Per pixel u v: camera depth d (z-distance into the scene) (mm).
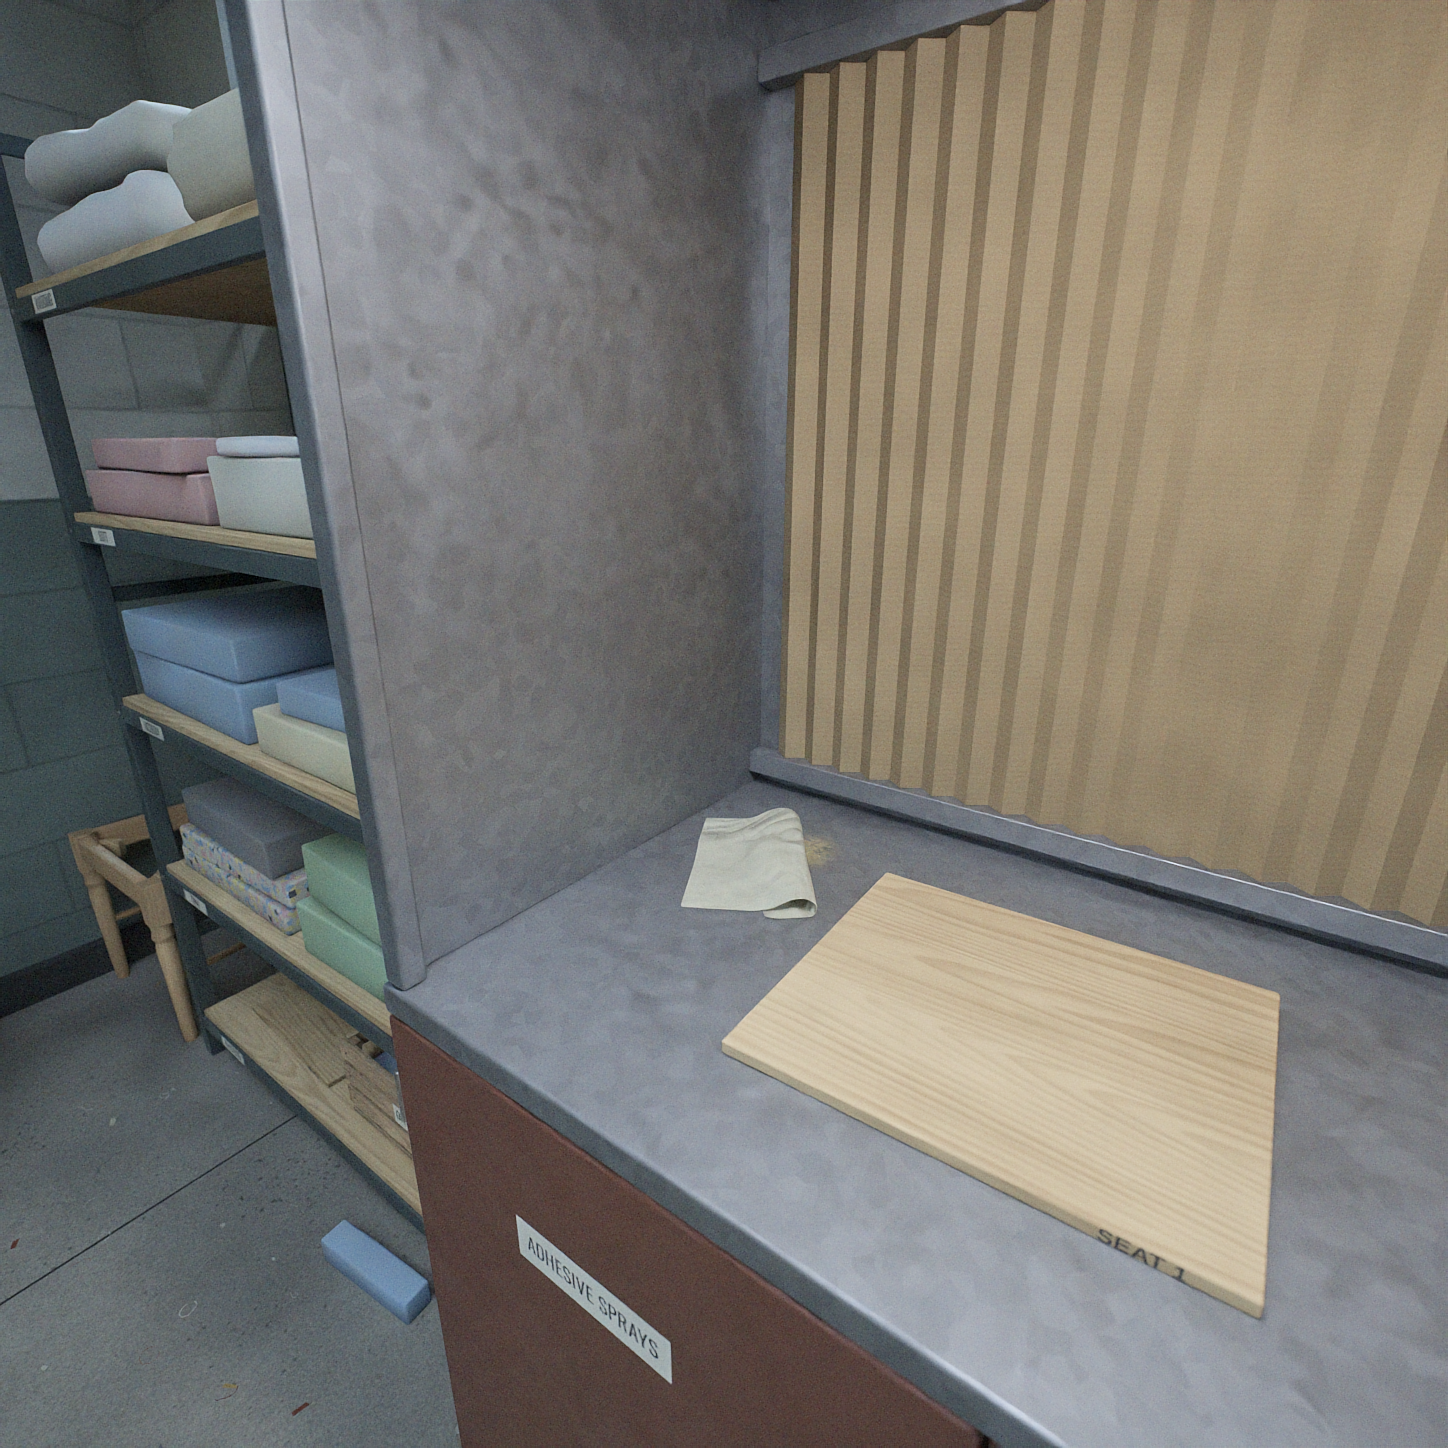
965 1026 643
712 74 804
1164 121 679
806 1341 481
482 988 709
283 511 1034
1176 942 771
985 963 721
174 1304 1315
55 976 2046
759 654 1087
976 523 864
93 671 1994
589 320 741
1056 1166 519
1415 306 613
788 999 675
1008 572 856
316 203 537
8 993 1974
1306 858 759
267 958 1441
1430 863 702
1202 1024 645
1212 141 663
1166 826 821
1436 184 587
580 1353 672
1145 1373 414
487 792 755
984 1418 409
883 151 815
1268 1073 595
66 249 1240
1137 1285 458
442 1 577
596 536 802
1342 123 616
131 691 1573
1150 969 712
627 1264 585
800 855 893
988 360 810
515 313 676
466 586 691
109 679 1559
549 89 660
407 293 599
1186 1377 413
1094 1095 575
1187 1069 599
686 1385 581
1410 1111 576
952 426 855
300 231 516
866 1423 468
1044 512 811
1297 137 630
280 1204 1488
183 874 1646
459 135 606
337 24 525
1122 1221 482
